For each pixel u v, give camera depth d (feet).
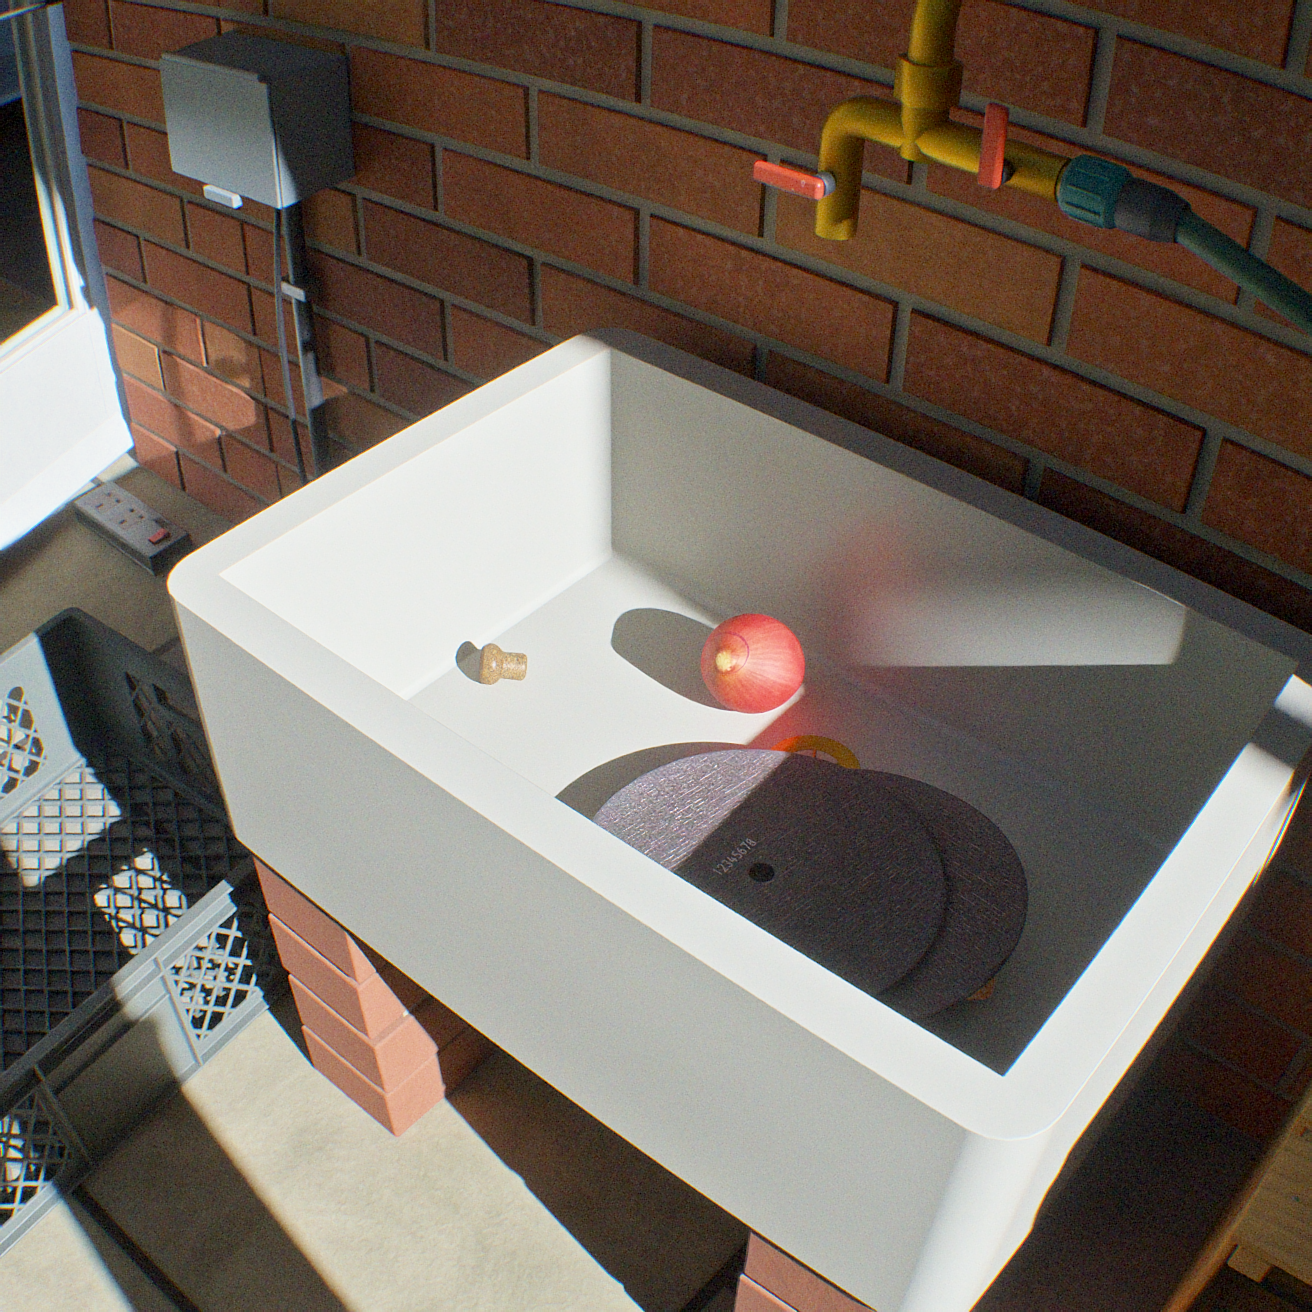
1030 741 3.258
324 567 3.048
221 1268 3.392
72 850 4.440
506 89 3.497
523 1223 3.550
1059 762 3.231
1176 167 2.505
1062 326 2.869
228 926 4.242
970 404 3.116
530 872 2.348
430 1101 3.771
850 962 2.760
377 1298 3.364
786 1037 2.102
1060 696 3.129
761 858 2.974
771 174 2.557
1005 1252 2.343
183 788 4.629
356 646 3.248
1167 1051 3.748
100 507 5.682
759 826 3.046
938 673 3.341
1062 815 3.205
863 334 3.205
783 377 3.428
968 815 3.093
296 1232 3.491
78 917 4.236
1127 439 2.892
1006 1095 1.962
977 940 2.800
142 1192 3.540
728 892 2.899
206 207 4.695
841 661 3.535
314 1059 3.821
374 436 4.708
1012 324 2.931
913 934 2.817
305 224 4.355
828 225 2.612
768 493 3.399
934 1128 1.977
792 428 3.241
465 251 3.931
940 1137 1.979
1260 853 2.618
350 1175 3.632
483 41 3.453
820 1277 2.515
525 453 3.418
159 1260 3.391
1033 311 2.881
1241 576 2.873
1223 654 2.781
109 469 6.071
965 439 3.171
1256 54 2.255
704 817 3.064
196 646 2.799
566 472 3.581
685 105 3.167
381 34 3.677
